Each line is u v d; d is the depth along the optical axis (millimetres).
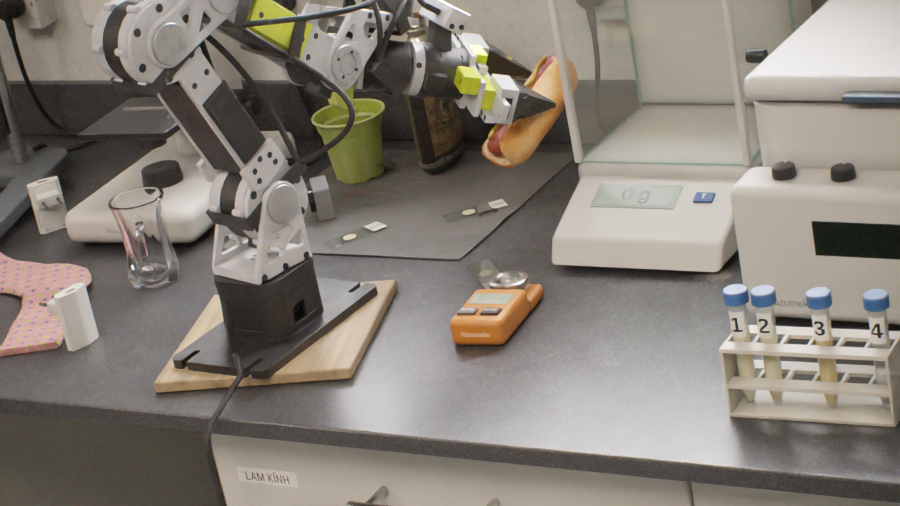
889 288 2054
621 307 2248
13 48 3143
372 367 2225
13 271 2647
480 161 2721
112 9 2125
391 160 2785
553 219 2503
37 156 2958
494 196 2601
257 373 2215
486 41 2477
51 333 2445
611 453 1964
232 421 2175
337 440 2115
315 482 2226
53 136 3148
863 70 2061
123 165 2969
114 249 2677
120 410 2247
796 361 2063
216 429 2190
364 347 2259
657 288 2275
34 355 2417
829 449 1898
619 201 2363
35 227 2804
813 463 1881
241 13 2167
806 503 1939
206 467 3196
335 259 2514
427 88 2362
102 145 3067
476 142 2791
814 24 2214
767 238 2098
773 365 1962
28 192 2833
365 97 2848
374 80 2353
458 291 2363
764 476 1886
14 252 2733
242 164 2215
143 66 2107
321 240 2573
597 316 2238
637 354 2140
